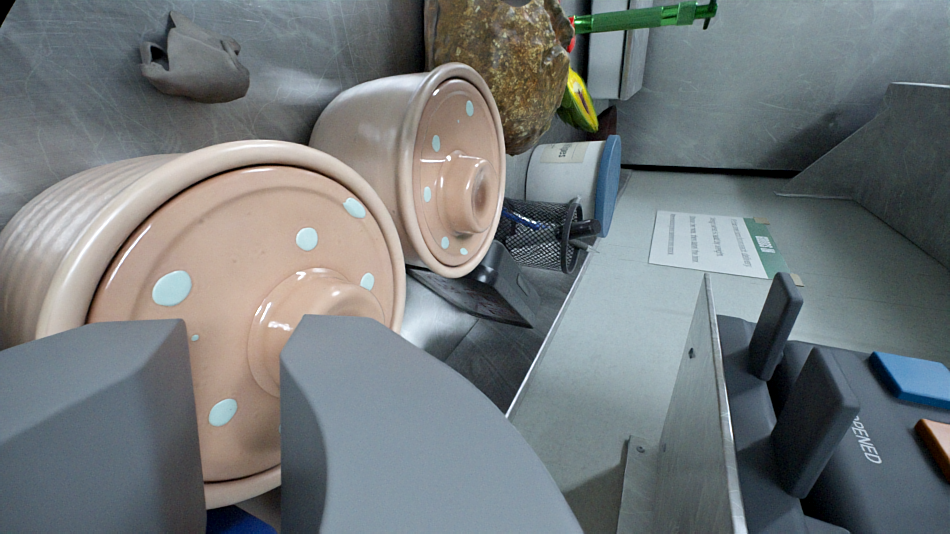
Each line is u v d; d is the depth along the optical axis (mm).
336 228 133
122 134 133
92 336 58
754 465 136
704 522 133
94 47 124
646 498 276
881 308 487
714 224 772
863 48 872
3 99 108
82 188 93
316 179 120
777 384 189
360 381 53
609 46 671
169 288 89
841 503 131
